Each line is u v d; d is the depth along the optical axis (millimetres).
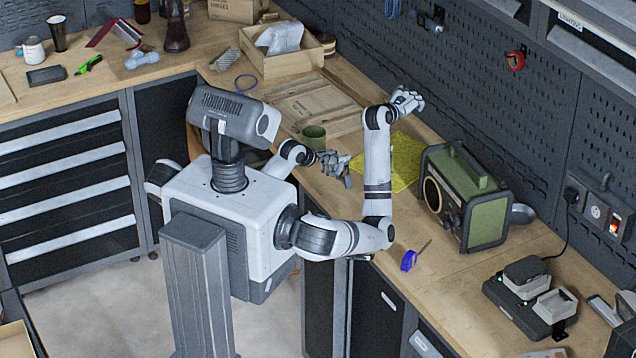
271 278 2157
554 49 2127
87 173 3563
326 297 3049
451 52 2872
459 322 2354
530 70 2537
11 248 3556
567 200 2438
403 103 2499
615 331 1763
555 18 2090
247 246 2068
